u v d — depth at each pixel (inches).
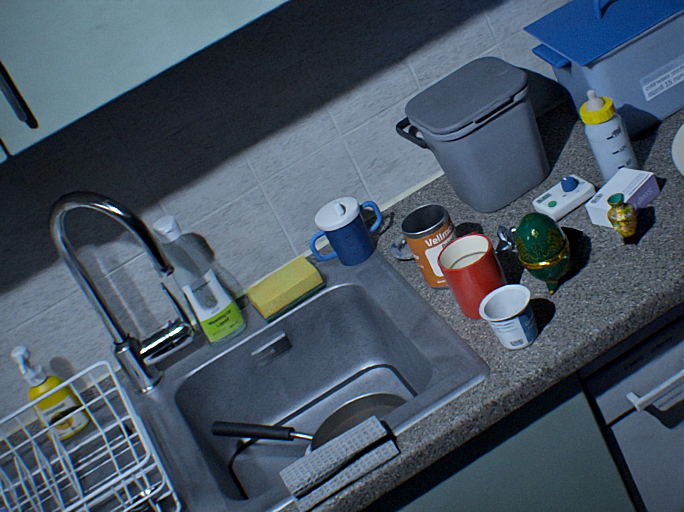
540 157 90.15
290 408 91.12
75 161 86.44
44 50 71.16
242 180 91.18
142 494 77.67
